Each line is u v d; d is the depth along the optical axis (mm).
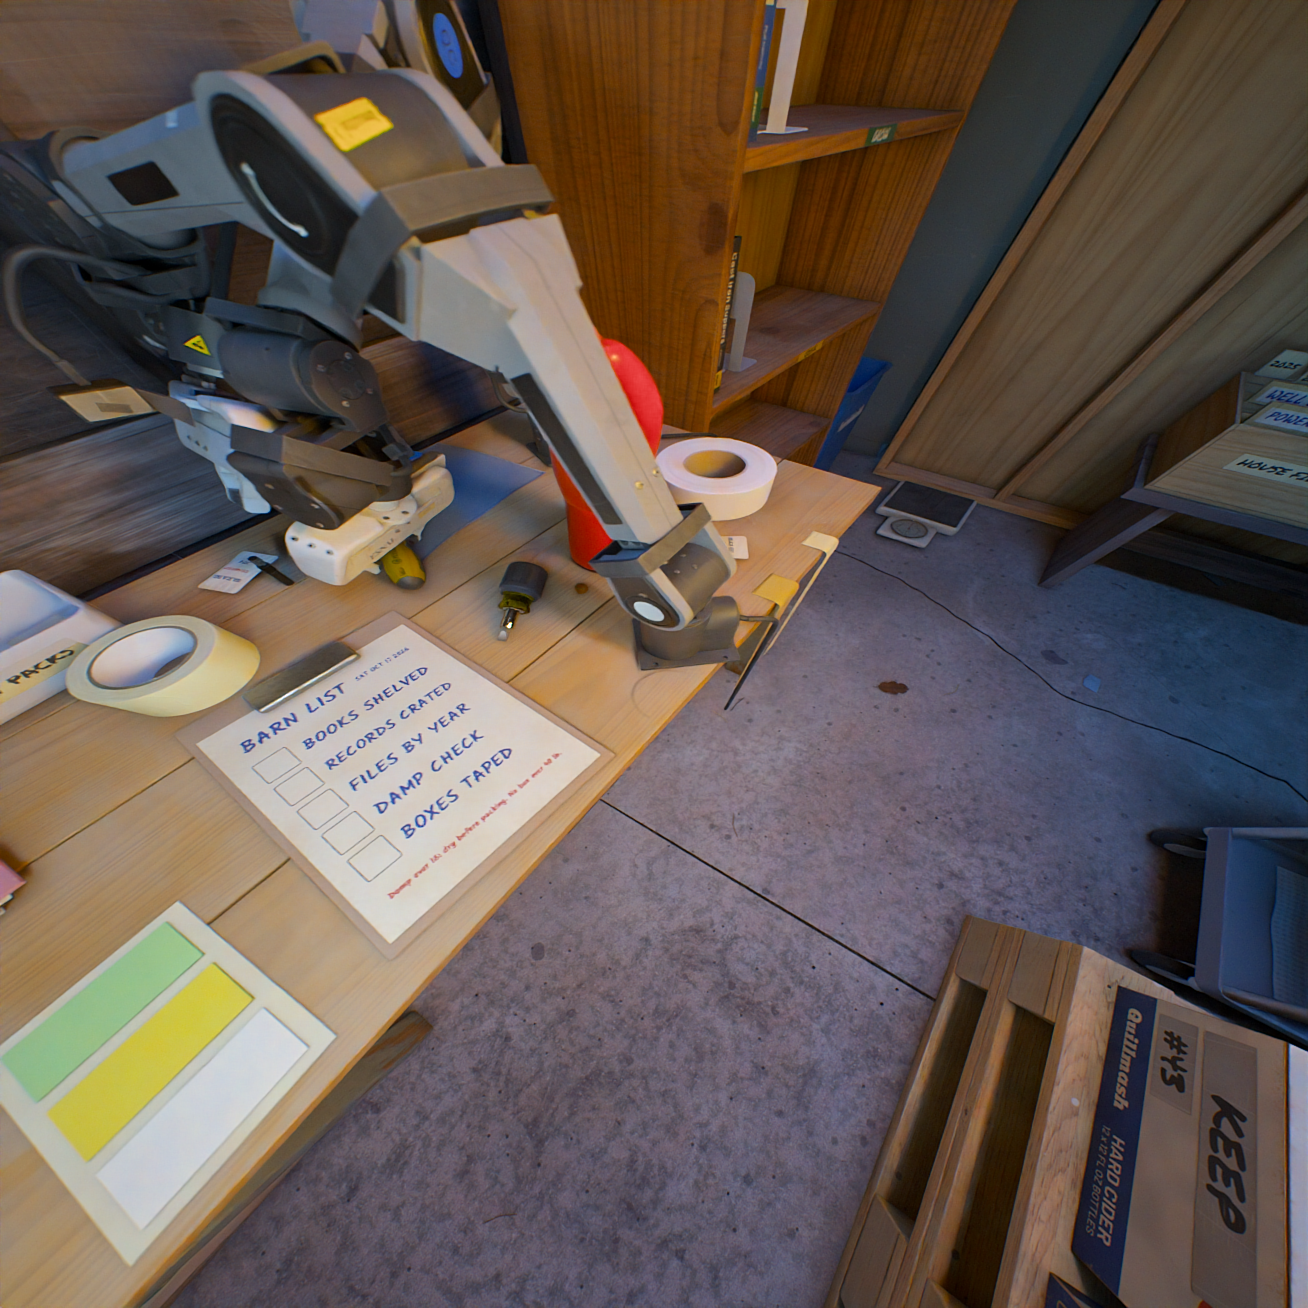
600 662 439
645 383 299
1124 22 896
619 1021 810
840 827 1015
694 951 873
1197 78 879
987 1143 619
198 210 213
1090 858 980
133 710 379
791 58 484
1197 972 756
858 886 944
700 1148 717
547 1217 674
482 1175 698
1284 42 813
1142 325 1189
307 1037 271
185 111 174
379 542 438
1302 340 1080
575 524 452
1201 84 882
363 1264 646
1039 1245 497
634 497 257
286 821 342
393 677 421
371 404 317
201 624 405
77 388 310
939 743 1140
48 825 344
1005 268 1175
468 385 772
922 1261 566
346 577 424
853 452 1962
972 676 1263
